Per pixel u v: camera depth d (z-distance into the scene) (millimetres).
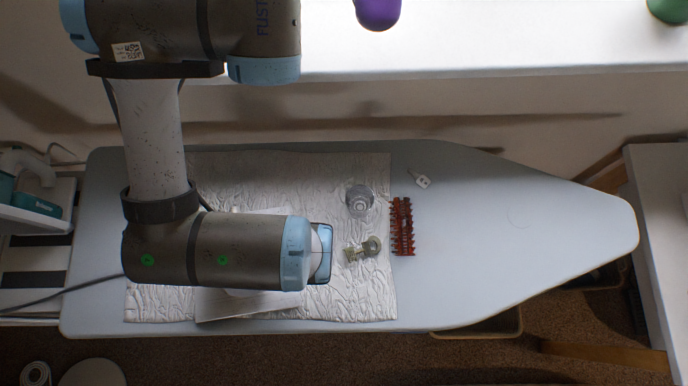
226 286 423
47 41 675
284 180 890
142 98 368
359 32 707
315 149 909
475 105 892
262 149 910
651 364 1004
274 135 1012
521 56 688
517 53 689
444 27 706
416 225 858
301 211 870
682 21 693
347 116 927
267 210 861
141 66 352
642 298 1048
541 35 698
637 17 703
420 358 1608
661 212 987
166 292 829
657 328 999
